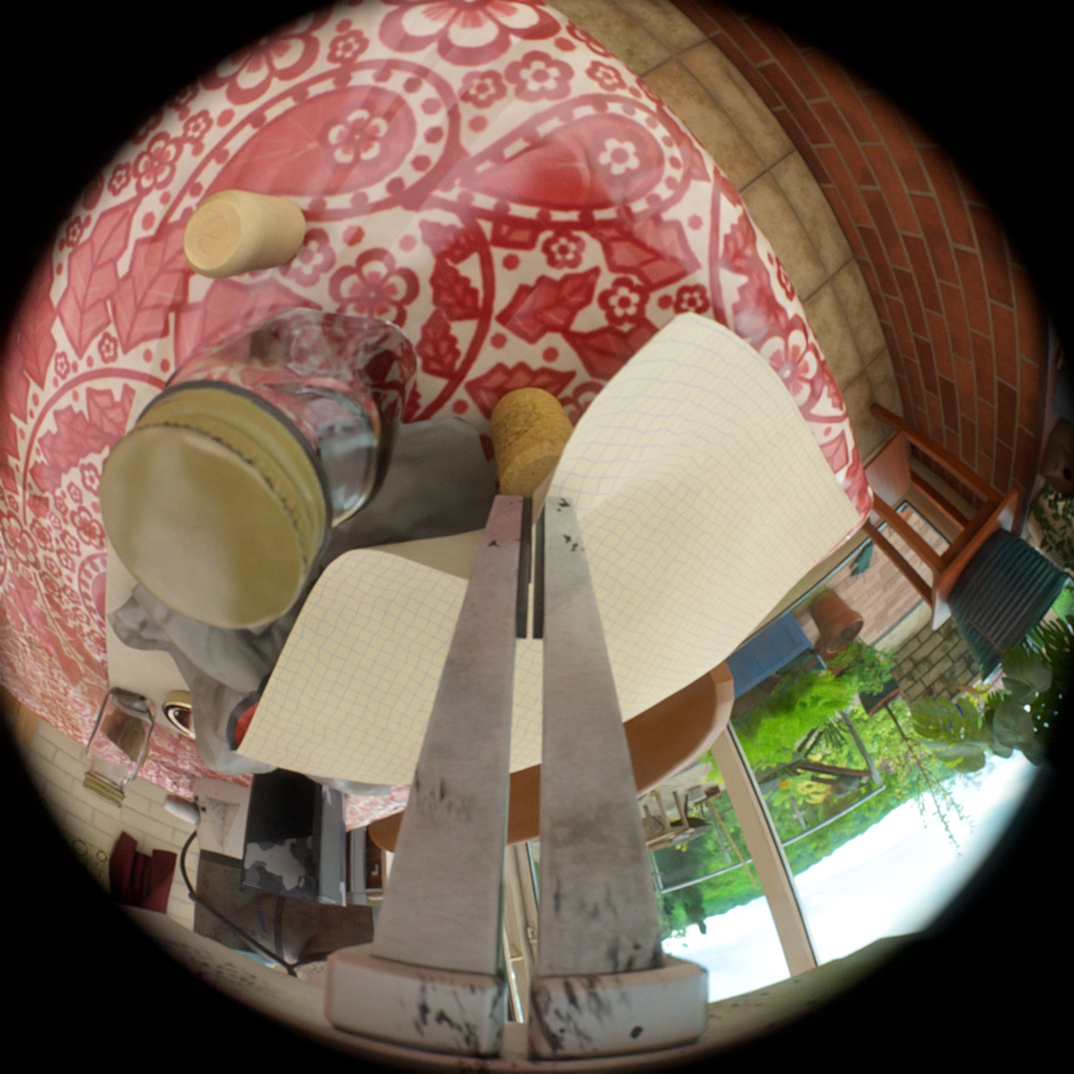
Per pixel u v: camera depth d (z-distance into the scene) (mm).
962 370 620
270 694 132
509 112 72
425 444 127
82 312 74
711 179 89
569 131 76
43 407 85
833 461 162
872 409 1013
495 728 54
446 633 157
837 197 599
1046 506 500
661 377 78
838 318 843
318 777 185
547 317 116
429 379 123
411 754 155
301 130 67
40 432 90
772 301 113
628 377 65
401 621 153
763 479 155
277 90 56
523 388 126
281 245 75
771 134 545
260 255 68
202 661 125
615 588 164
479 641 65
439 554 109
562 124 75
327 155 75
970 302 450
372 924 266
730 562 173
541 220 96
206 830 262
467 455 132
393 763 153
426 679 157
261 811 228
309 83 57
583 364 126
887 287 701
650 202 91
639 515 153
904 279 616
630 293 112
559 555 81
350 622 146
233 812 287
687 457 134
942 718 646
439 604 155
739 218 97
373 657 150
